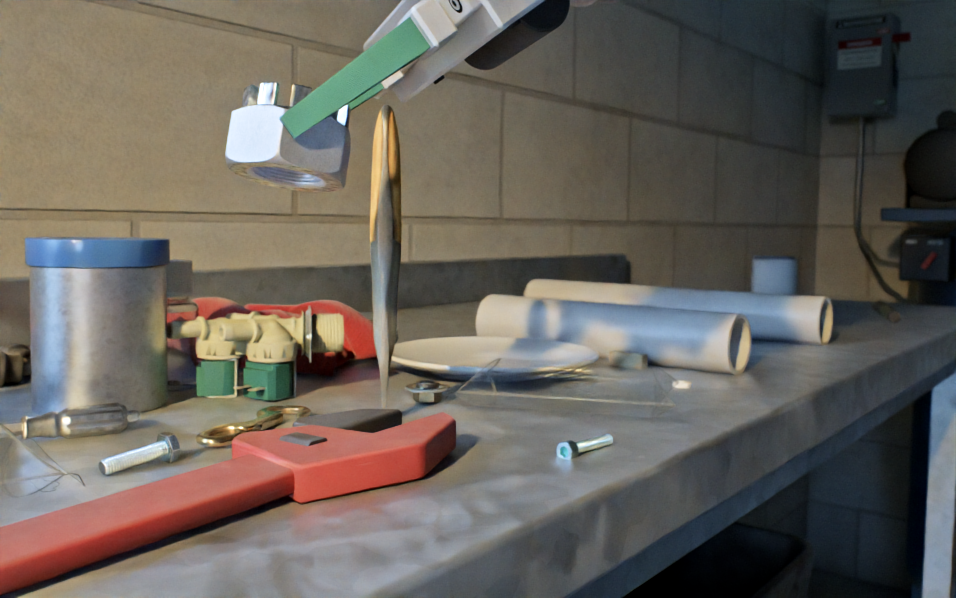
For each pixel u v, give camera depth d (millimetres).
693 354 684
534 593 342
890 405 959
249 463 367
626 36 1637
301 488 354
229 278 943
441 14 339
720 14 1968
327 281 1053
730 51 2022
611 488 389
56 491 369
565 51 1476
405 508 353
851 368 721
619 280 1621
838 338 914
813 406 611
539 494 374
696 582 1325
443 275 1223
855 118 2518
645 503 414
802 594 1187
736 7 2037
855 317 1130
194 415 514
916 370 867
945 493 1269
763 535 1269
